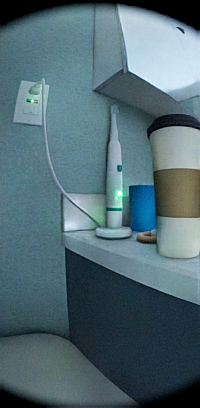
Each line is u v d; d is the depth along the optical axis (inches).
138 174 20.23
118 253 9.17
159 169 7.92
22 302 13.42
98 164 17.24
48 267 14.80
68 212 14.95
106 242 11.21
